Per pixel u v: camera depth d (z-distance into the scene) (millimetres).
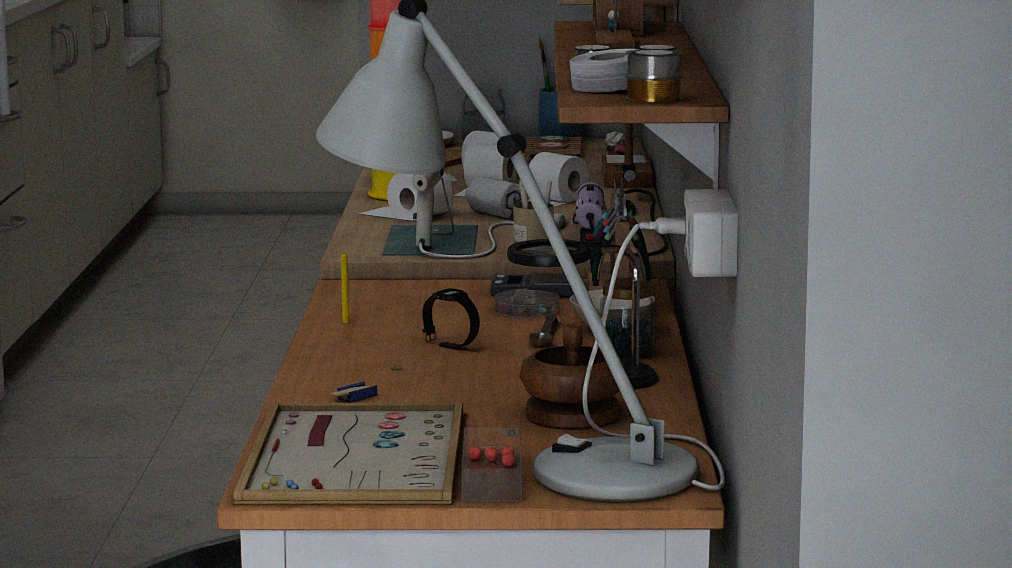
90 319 5730
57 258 5538
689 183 2694
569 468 2072
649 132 3696
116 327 5645
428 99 2132
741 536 1998
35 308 5295
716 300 2280
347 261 2694
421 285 2910
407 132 2117
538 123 3921
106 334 5574
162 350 5414
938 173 1478
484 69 3965
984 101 1466
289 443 2200
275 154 7082
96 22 6030
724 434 2184
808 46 1484
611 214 2824
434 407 2311
